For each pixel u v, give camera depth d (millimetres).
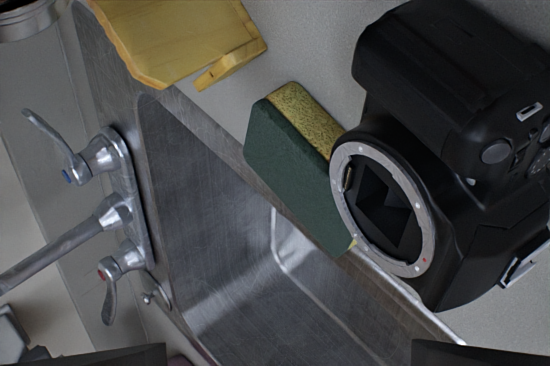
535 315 353
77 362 87
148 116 683
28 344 1067
